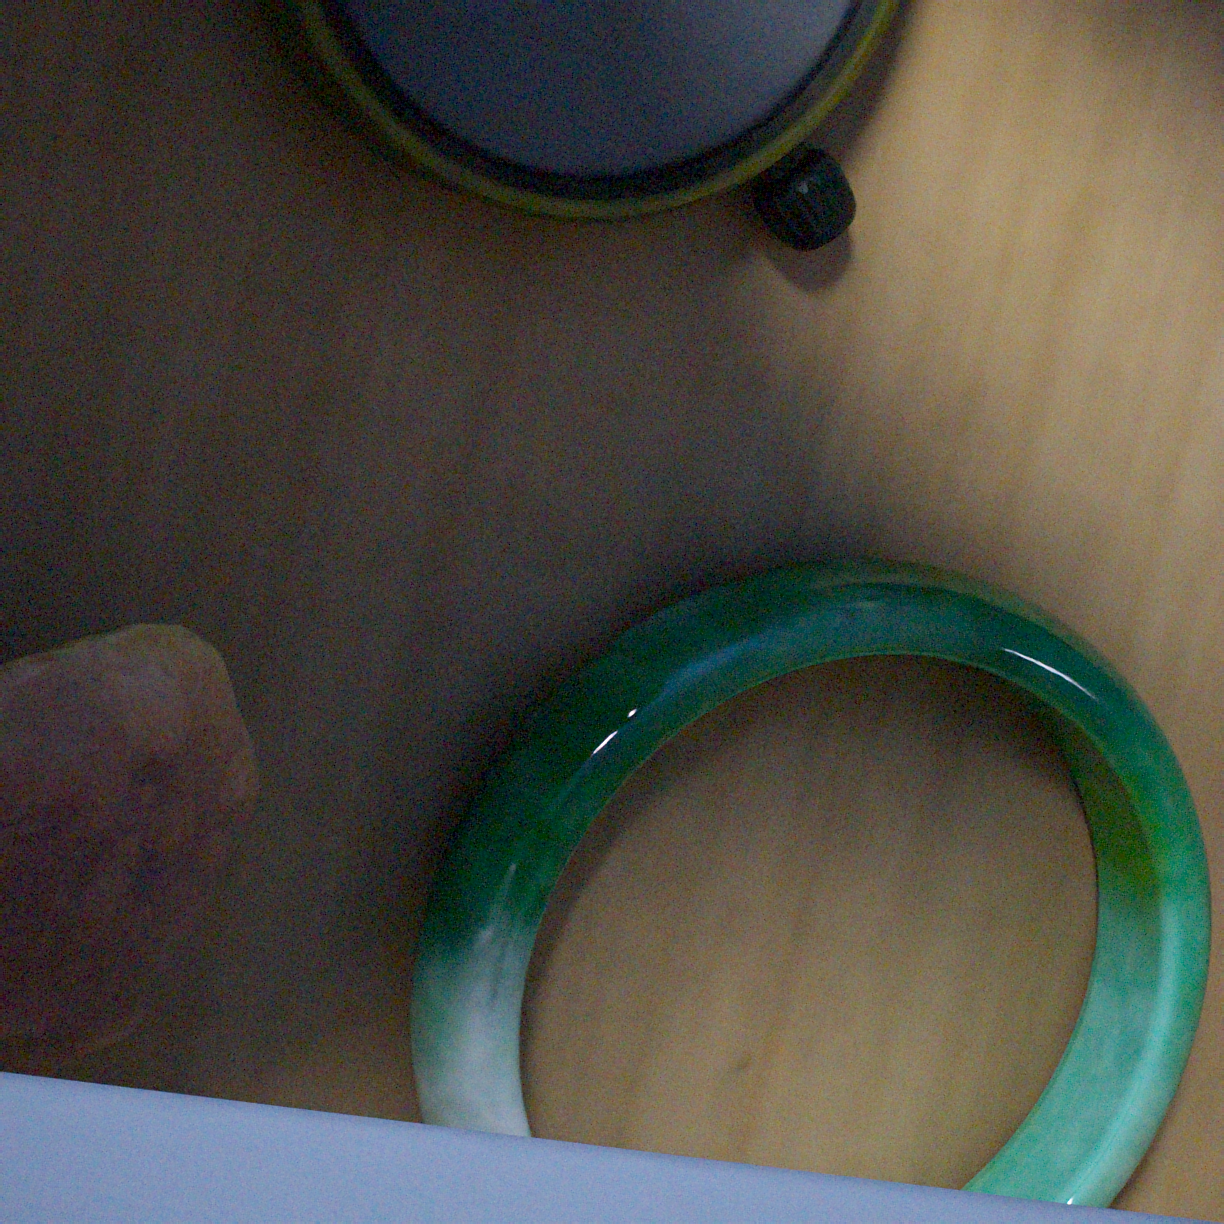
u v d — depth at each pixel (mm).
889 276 265
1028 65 265
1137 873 277
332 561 252
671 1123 275
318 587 252
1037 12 265
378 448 252
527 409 256
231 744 217
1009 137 266
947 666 275
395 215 248
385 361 250
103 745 205
